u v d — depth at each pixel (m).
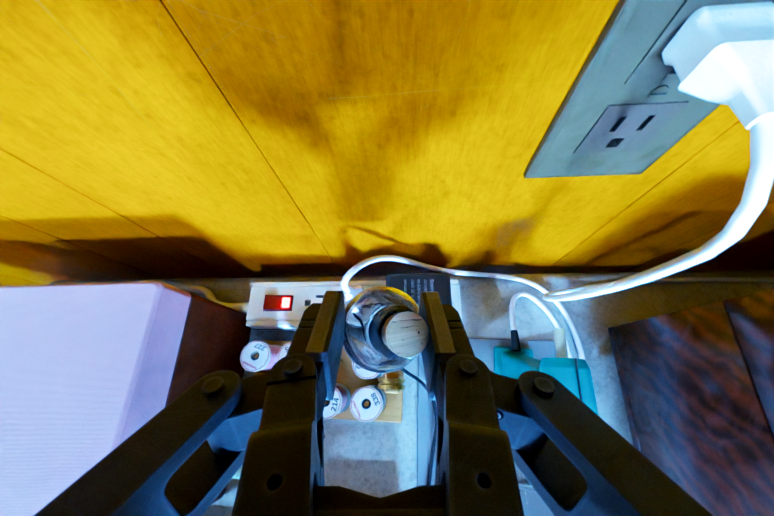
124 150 0.164
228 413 0.069
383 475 0.258
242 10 0.101
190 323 0.224
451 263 0.325
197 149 0.163
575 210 0.220
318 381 0.080
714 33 0.091
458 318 0.107
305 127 0.148
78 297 0.200
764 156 0.085
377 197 0.206
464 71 0.120
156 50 0.113
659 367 0.222
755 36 0.088
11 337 0.193
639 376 0.242
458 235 0.260
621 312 0.294
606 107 0.130
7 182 0.193
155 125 0.148
